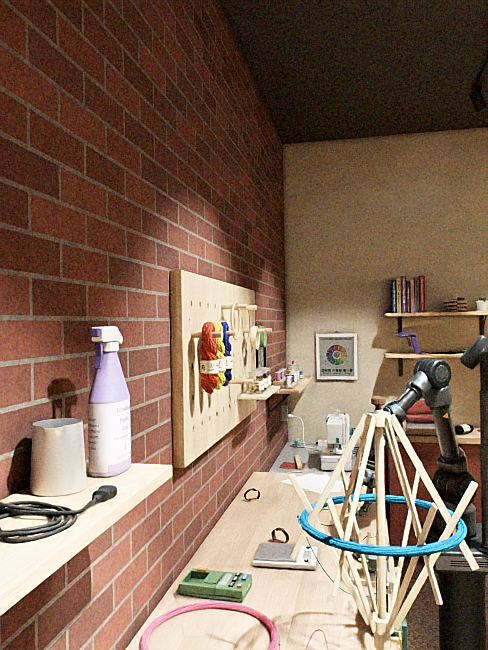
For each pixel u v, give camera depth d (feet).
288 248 14.235
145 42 5.142
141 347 4.926
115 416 3.386
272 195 12.453
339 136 13.748
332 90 11.014
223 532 6.934
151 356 5.155
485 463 6.656
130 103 4.780
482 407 6.677
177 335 5.670
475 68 10.156
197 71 6.794
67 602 3.636
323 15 8.318
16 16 3.200
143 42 5.094
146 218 5.092
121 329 4.523
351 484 4.229
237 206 8.880
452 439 7.170
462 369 13.386
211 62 7.452
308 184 14.129
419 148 13.579
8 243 3.091
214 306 6.979
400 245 13.673
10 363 3.091
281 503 8.012
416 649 9.286
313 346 14.110
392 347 13.716
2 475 3.006
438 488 7.288
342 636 4.595
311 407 14.123
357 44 9.204
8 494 3.053
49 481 3.005
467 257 13.358
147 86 5.172
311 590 5.394
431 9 8.206
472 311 13.337
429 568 3.388
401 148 13.665
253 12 8.206
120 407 3.432
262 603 5.159
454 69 10.182
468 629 7.027
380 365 13.775
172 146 5.836
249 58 9.626
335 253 13.994
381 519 3.863
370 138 13.815
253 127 10.345
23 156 3.243
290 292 14.227
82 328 3.893
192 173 6.518
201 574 5.588
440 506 3.814
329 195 14.022
